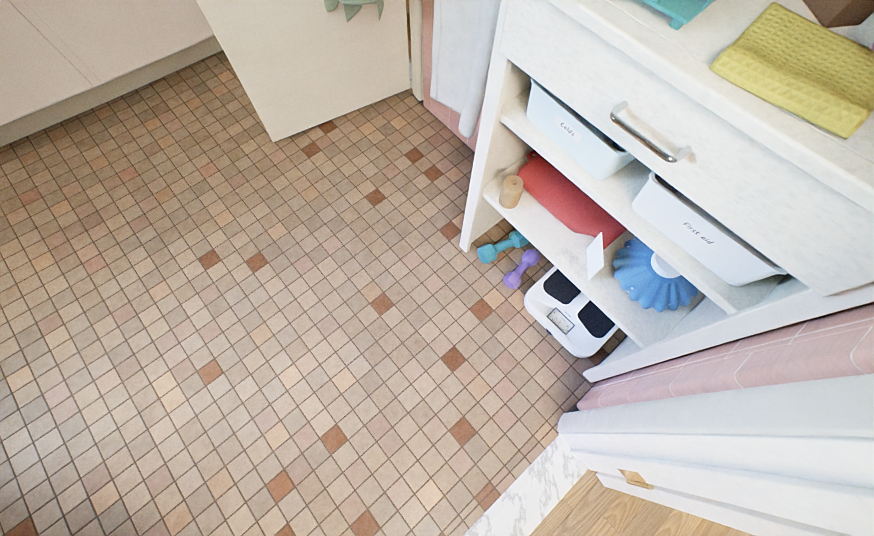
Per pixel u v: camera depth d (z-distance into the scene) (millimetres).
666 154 445
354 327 1178
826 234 398
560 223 949
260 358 1135
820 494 391
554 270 1208
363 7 1198
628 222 649
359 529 969
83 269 1240
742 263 554
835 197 374
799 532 475
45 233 1289
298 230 1310
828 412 358
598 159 639
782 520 498
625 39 422
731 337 601
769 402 422
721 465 517
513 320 1195
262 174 1402
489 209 1168
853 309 458
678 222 592
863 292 423
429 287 1234
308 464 1026
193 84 1573
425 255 1279
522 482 1013
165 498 992
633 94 466
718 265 589
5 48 1208
